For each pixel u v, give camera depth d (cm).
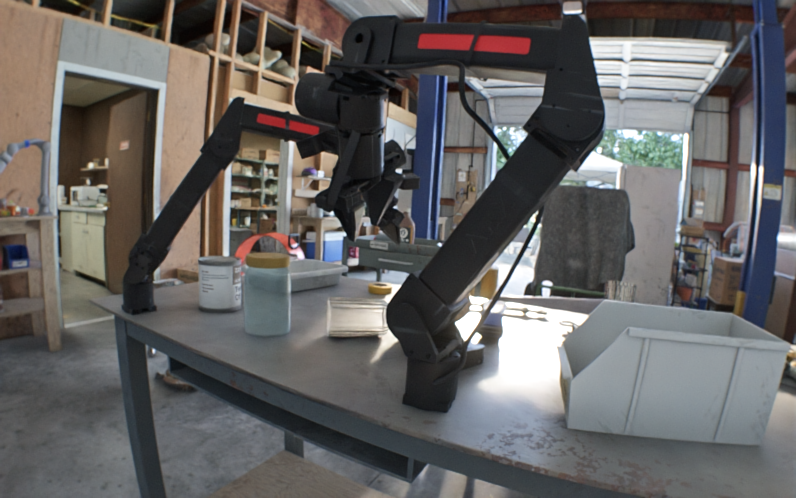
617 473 32.9
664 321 49.1
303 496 111.2
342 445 59.6
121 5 510.0
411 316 43.5
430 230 412.1
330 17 539.9
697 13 399.9
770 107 242.9
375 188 58.5
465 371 57.2
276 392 56.2
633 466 33.7
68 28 243.2
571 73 33.1
